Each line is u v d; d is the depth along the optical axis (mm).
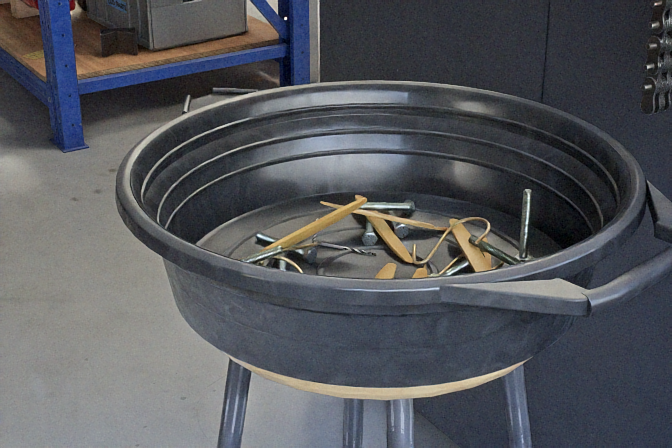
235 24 3083
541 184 1052
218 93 1105
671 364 1181
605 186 970
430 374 824
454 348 814
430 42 1411
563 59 1212
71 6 3106
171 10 2955
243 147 1083
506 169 1084
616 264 1217
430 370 822
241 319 832
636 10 1107
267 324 819
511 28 1273
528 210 974
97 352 1944
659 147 1124
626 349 1235
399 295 750
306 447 1700
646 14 1097
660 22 993
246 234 1055
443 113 1118
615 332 1244
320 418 1766
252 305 816
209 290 840
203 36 3038
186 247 801
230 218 1084
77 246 2310
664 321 1175
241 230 1067
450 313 791
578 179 1004
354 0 1537
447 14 1368
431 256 1001
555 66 1226
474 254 990
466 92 1105
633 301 1207
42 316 2055
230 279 777
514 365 883
